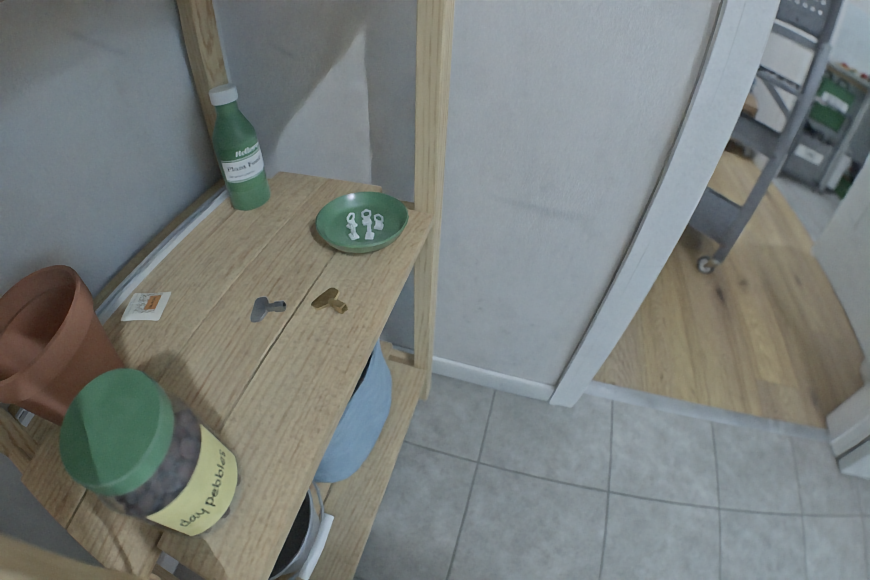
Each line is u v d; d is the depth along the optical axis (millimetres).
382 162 559
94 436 154
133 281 377
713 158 389
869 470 616
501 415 851
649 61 351
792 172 1929
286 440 280
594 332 661
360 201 472
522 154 487
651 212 468
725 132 362
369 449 622
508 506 709
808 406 837
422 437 810
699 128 369
